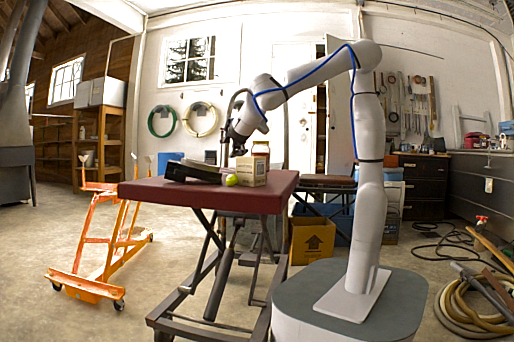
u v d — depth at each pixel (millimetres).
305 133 2734
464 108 2702
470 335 598
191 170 673
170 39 3580
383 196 650
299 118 2735
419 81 2791
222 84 3387
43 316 698
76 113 3314
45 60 4293
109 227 2094
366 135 667
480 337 556
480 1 1818
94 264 1341
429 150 2372
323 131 3038
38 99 4379
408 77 2812
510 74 2331
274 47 2727
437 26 2660
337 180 1856
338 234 1788
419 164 2408
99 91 3157
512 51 2203
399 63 2878
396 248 1776
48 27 3814
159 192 625
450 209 2268
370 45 627
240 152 859
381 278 765
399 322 519
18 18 2074
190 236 2078
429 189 2397
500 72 2351
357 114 686
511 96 2427
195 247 1843
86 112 3550
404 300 620
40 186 3756
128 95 3596
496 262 1155
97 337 714
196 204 605
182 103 3542
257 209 575
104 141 3286
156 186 630
